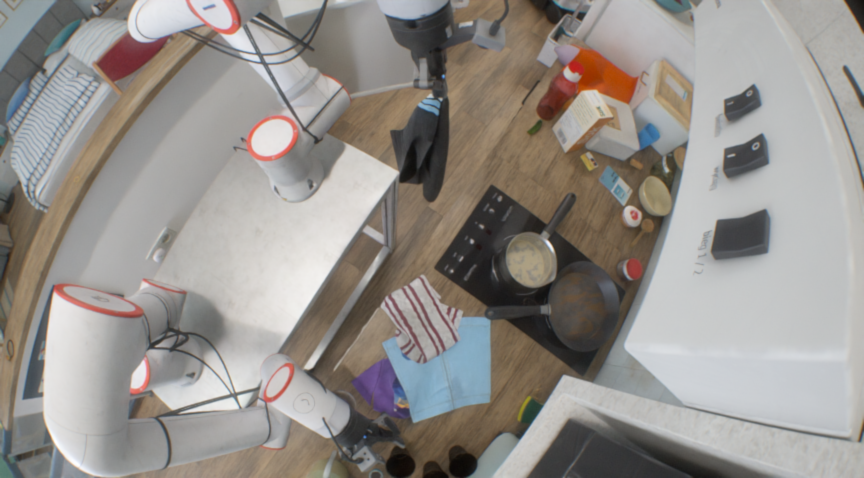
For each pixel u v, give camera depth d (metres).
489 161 0.850
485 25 0.282
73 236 0.668
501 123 1.835
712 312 0.088
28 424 1.086
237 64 0.871
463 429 0.768
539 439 0.271
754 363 0.060
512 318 0.737
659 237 0.817
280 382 0.503
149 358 0.568
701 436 0.108
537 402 0.749
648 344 0.120
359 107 1.839
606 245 0.826
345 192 0.820
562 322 0.790
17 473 0.843
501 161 0.850
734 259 0.085
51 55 1.316
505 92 1.867
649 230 0.816
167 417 0.380
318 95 0.620
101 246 0.805
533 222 0.825
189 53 0.638
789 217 0.055
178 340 0.723
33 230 1.753
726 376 0.080
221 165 1.169
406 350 0.779
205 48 0.710
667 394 0.491
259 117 1.177
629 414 0.177
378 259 1.589
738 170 0.090
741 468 0.083
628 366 0.672
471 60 1.898
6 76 0.991
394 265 1.726
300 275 0.795
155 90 0.628
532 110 0.874
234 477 1.578
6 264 1.715
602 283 0.791
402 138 0.586
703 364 0.089
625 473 0.155
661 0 0.542
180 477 1.564
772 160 0.068
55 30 1.227
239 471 1.583
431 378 0.776
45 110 1.282
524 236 0.771
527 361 0.788
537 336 0.791
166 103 0.733
